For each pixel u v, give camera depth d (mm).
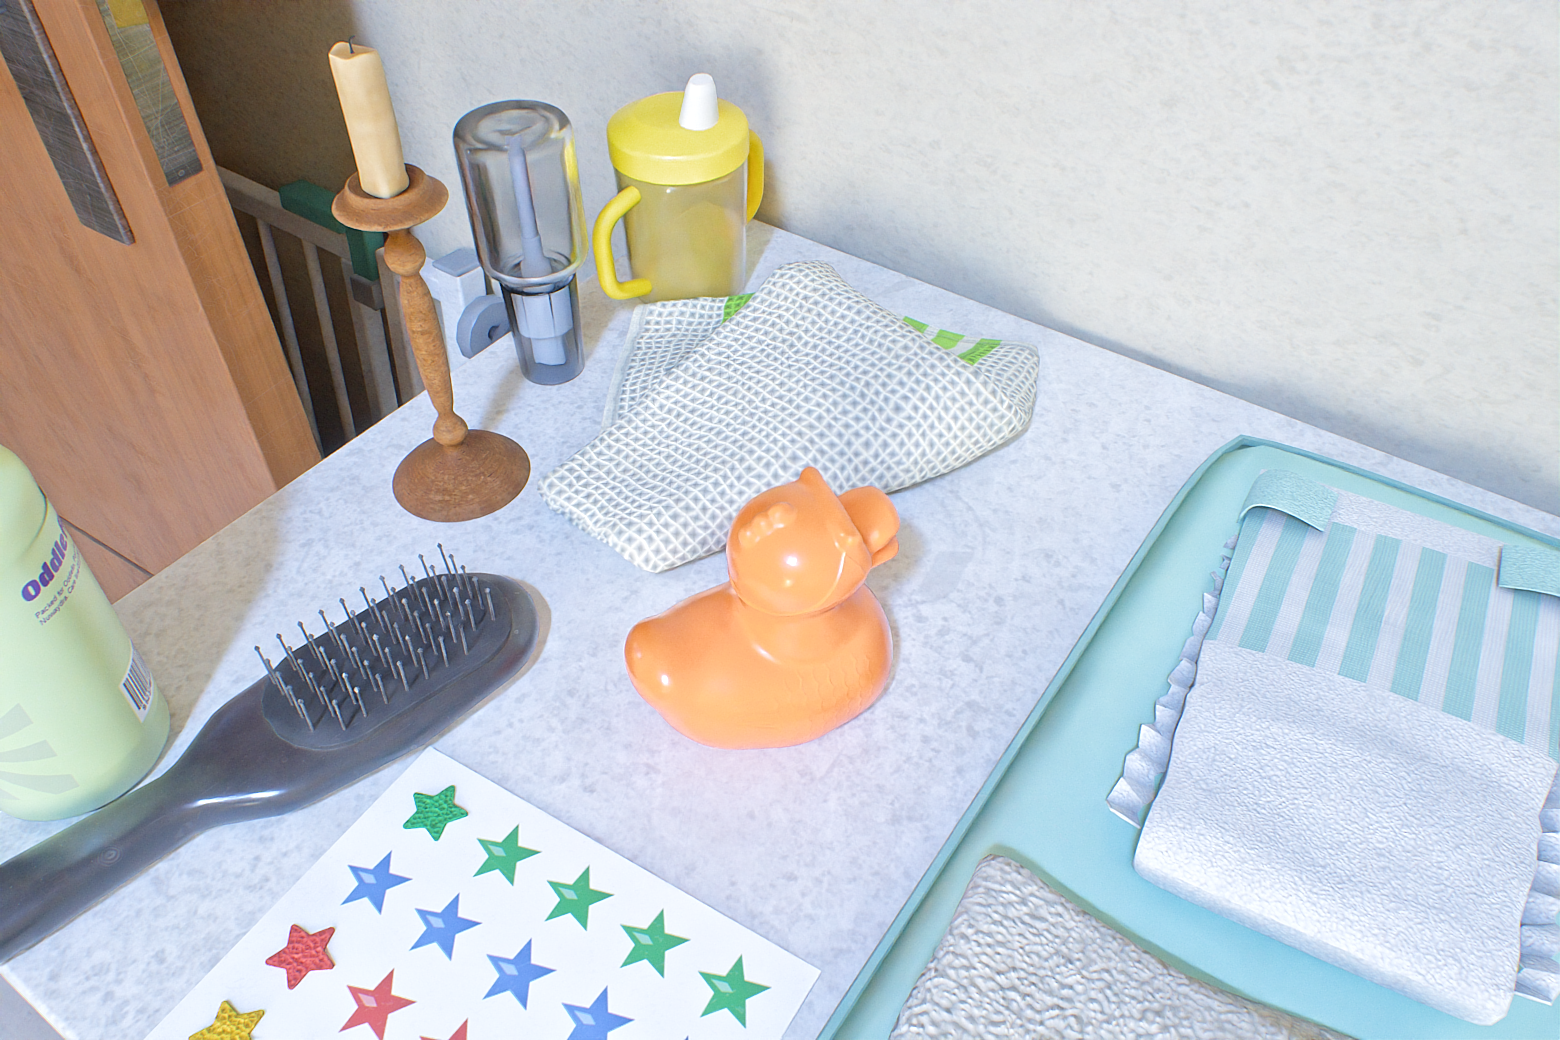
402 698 420
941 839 404
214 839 406
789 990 366
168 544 934
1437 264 494
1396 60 459
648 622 414
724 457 495
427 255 930
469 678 433
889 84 597
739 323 551
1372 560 450
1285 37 477
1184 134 524
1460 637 418
